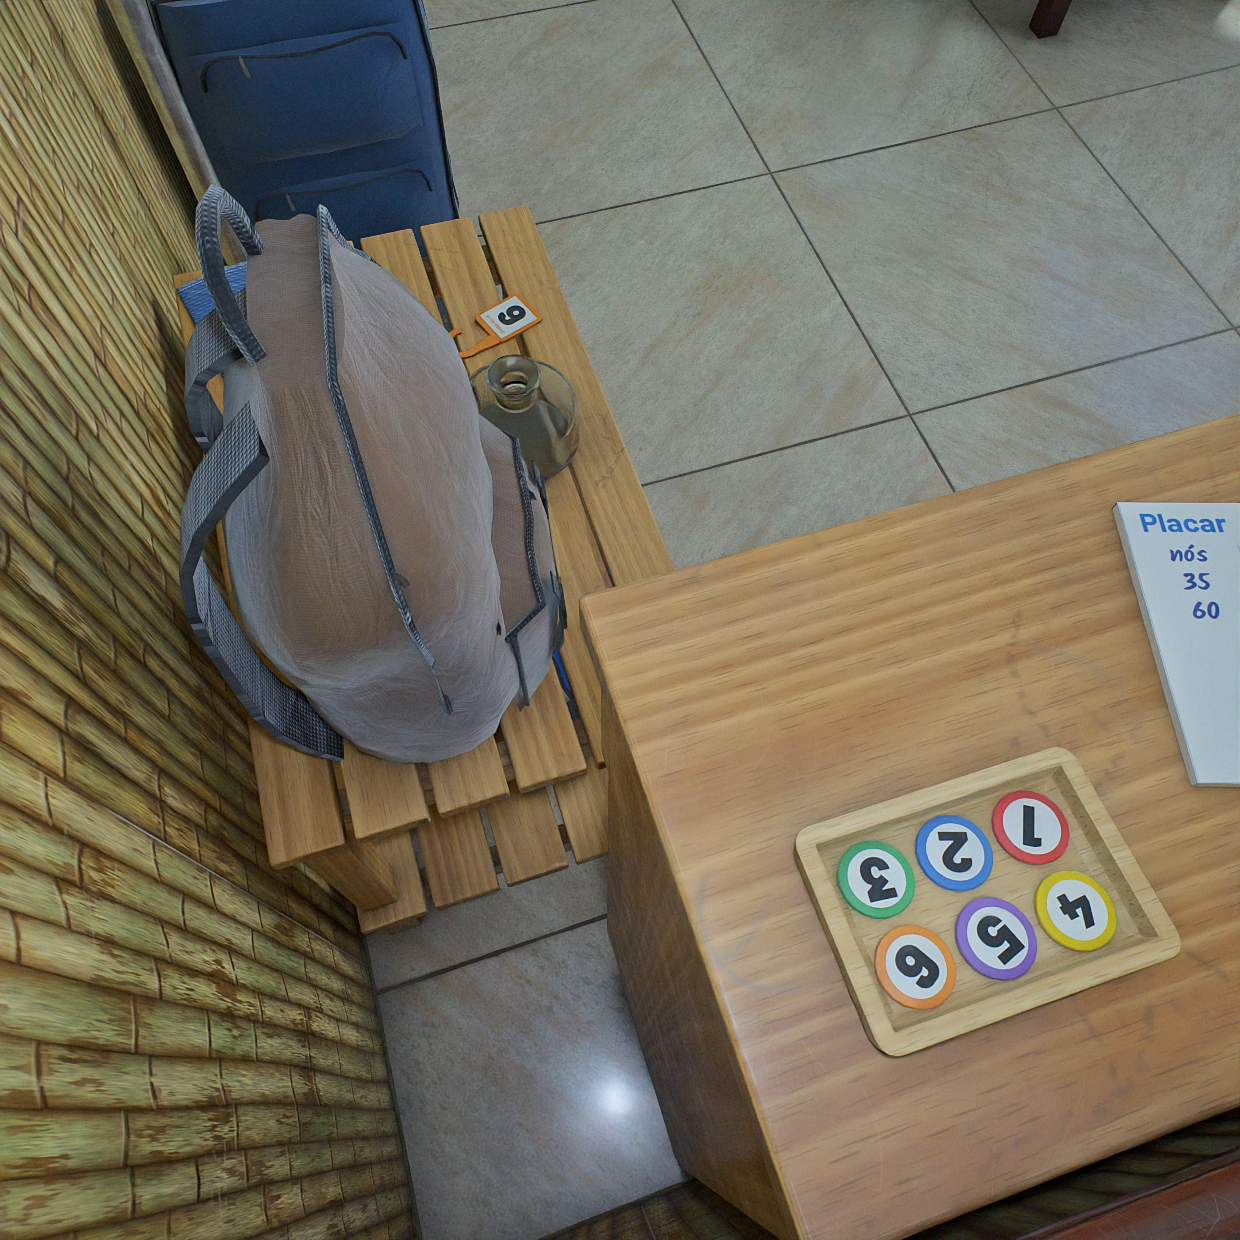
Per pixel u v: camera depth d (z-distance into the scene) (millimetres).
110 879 524
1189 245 1718
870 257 1696
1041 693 444
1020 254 1704
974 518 488
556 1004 1126
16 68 791
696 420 1525
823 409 1539
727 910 397
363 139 1336
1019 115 1874
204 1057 584
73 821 501
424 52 1293
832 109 1876
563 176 1778
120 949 513
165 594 764
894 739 432
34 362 633
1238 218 1750
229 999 653
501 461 712
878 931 386
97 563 638
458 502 565
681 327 1615
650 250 1696
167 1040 540
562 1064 1097
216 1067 599
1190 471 503
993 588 469
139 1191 466
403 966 1142
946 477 1482
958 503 492
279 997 764
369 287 553
